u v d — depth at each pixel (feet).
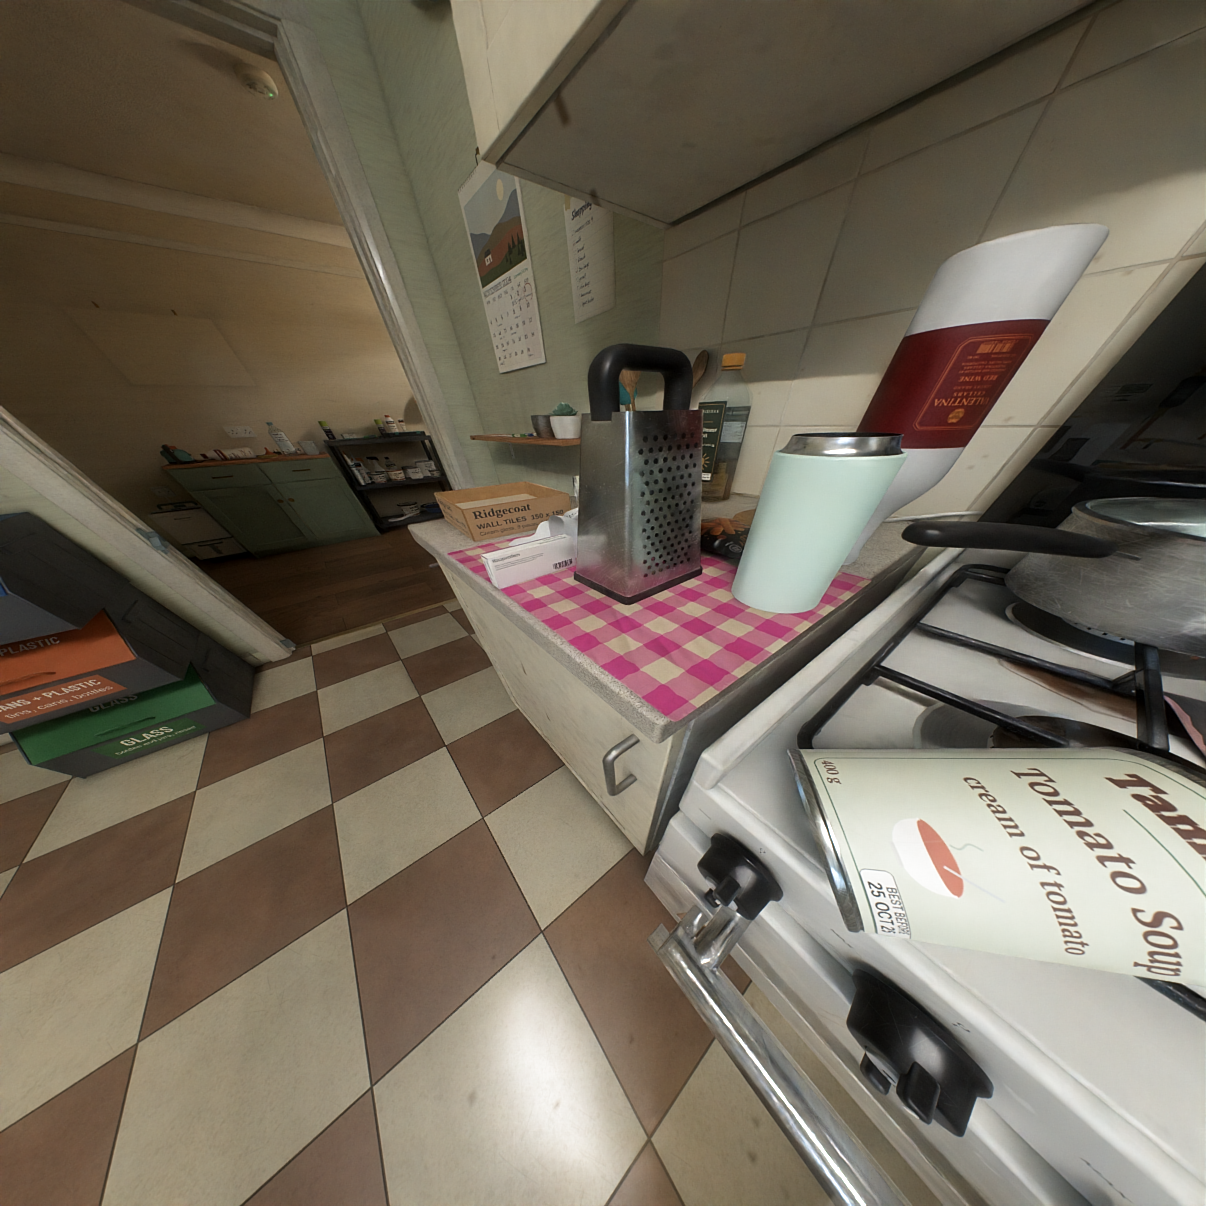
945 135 1.052
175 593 3.718
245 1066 1.728
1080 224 0.565
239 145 4.864
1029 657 0.823
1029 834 0.316
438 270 3.456
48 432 6.439
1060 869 0.296
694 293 1.803
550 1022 1.823
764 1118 1.558
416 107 2.565
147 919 2.259
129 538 3.264
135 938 2.176
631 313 2.151
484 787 2.998
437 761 3.240
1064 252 0.586
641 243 1.890
